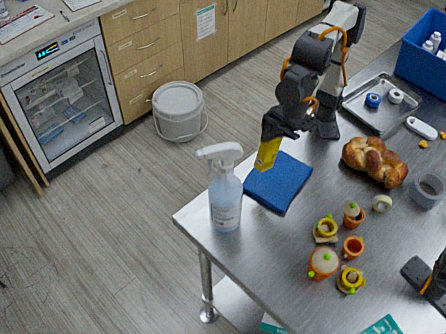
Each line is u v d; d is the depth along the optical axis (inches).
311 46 30.72
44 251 76.89
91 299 70.86
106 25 72.66
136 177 89.05
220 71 113.10
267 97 106.06
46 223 81.11
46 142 79.92
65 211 83.13
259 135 97.22
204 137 96.74
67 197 85.45
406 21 135.69
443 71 50.75
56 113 77.51
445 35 60.44
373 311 34.90
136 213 83.08
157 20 81.37
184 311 69.91
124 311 69.62
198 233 40.39
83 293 71.55
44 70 68.90
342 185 44.20
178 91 93.28
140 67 86.40
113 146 94.94
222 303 60.77
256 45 114.01
